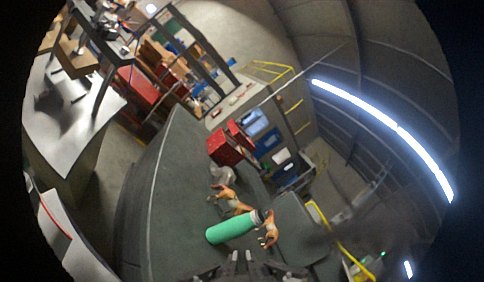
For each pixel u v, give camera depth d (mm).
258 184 1324
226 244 380
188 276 62
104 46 168
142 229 214
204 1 3603
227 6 4081
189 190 456
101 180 651
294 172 7644
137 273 151
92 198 462
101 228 379
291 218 716
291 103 8836
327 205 8241
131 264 201
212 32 4819
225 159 892
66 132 139
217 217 471
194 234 315
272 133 4925
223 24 4691
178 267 179
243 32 5204
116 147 1027
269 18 4917
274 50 6209
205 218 413
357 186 7281
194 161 629
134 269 167
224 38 5180
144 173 584
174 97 1895
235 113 3951
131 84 1083
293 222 690
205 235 346
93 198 472
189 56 1596
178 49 1471
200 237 323
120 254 274
